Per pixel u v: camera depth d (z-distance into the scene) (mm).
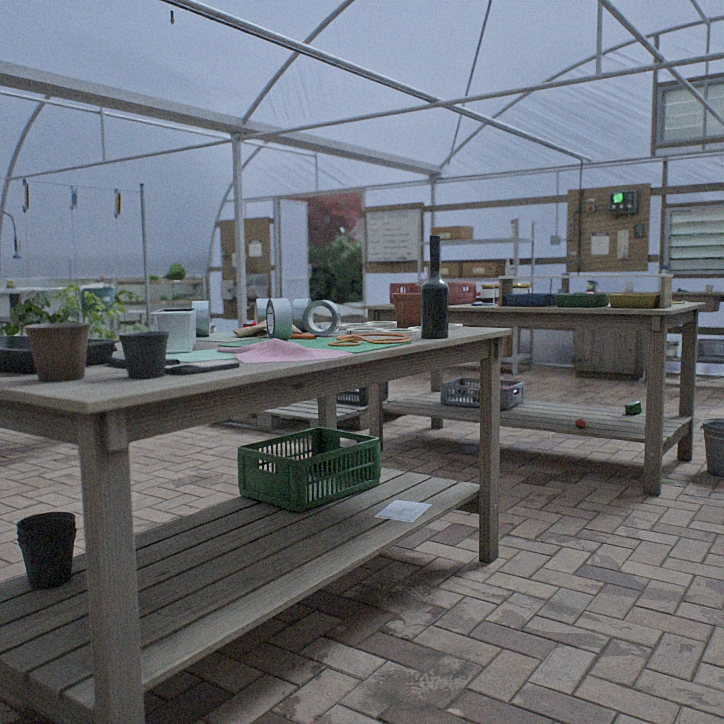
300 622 2018
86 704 1225
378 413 3921
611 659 1803
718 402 5290
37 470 3668
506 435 4303
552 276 3340
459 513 2919
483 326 7289
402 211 7885
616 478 3373
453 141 7007
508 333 2342
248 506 2277
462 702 1631
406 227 7885
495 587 2222
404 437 4289
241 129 5238
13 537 2719
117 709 1185
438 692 1667
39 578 1675
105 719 1184
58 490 3321
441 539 2631
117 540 1166
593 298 3234
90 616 1177
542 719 1562
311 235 18396
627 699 1632
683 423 3457
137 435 1200
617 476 3409
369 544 1933
